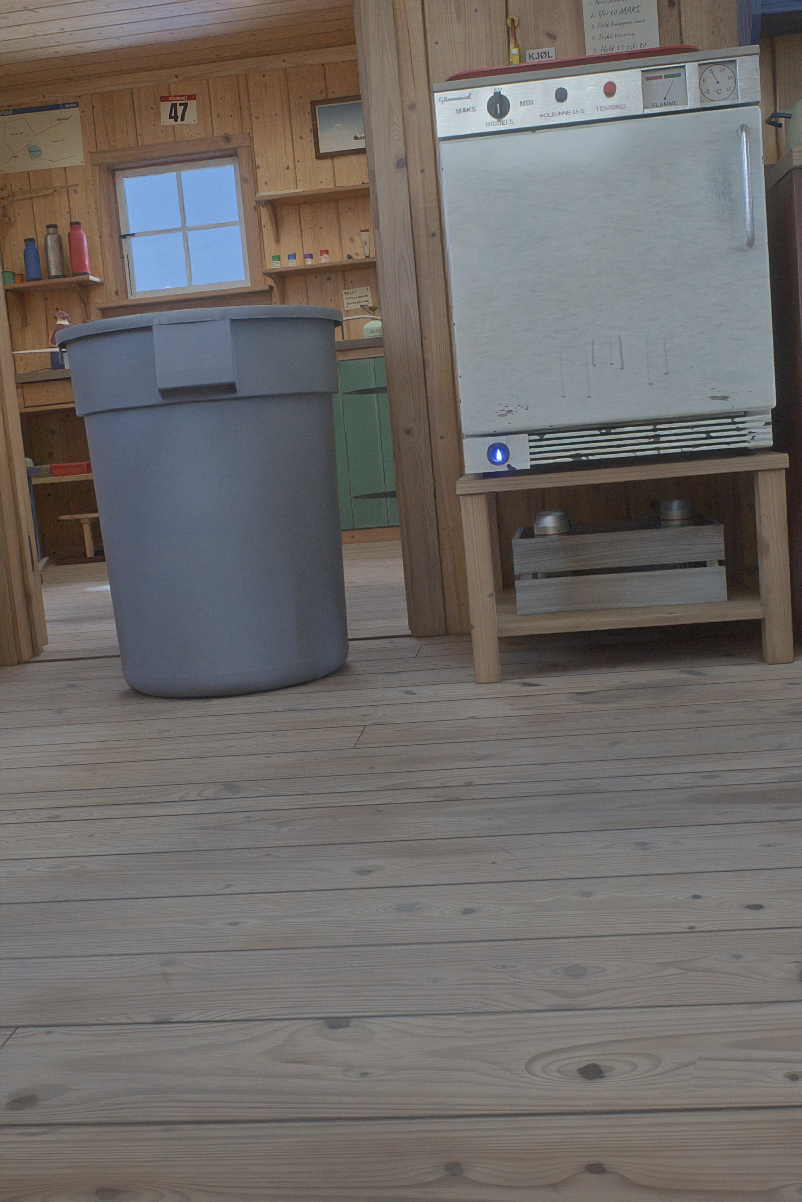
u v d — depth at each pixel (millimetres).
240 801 1588
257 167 5676
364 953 1085
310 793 1596
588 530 2507
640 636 2504
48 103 5737
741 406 2026
